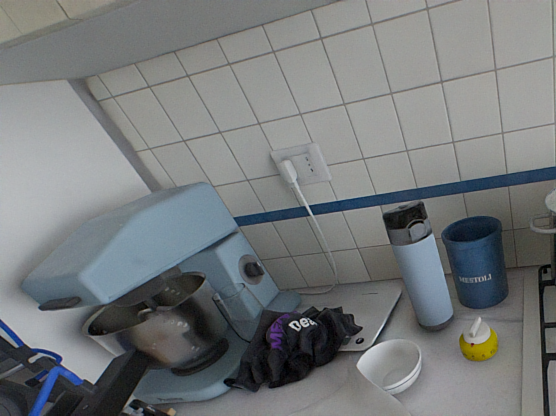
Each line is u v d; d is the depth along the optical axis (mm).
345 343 710
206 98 692
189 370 703
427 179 738
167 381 699
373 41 596
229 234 797
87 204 704
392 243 596
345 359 698
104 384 396
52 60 504
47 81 655
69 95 685
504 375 583
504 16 552
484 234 745
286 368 707
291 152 731
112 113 736
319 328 681
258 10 507
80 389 374
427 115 659
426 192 753
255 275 816
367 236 849
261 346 674
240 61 642
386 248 864
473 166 708
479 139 674
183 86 683
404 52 600
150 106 716
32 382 522
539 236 789
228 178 798
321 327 687
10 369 508
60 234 662
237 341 766
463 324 714
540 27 555
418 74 618
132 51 570
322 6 575
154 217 613
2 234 590
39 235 634
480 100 632
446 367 625
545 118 636
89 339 695
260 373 659
